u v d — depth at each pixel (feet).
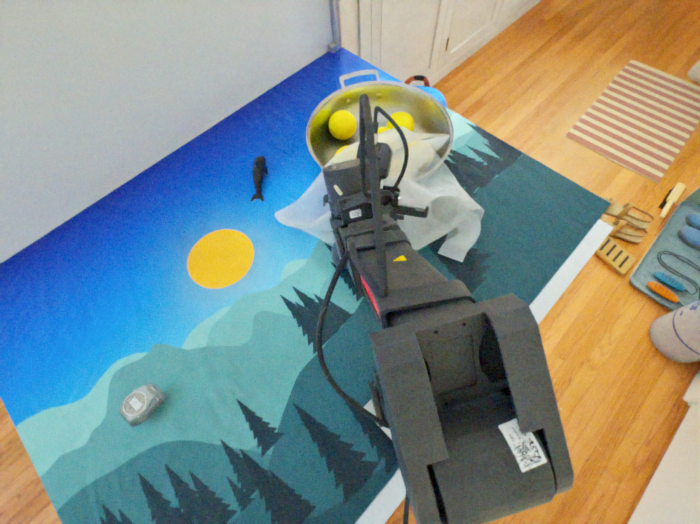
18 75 1.830
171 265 2.285
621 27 7.586
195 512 1.672
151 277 2.251
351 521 1.633
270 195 2.513
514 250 2.238
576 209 2.359
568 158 6.002
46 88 1.945
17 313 2.174
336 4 2.929
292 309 2.116
